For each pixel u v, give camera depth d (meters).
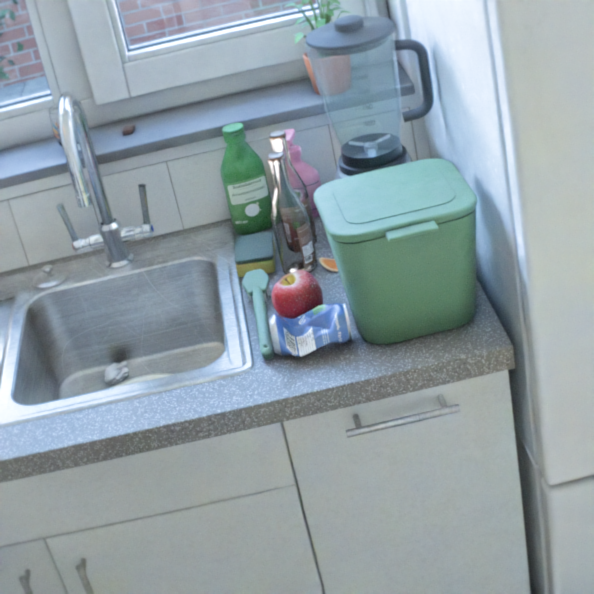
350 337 1.719
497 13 1.355
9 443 1.670
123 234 2.070
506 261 1.646
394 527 1.836
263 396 1.657
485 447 1.781
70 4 2.059
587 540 1.771
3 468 1.644
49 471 1.656
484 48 1.461
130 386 1.740
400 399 1.718
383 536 1.842
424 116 2.085
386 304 1.666
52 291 2.064
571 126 1.431
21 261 2.165
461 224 1.614
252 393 1.668
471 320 1.725
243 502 1.774
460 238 1.626
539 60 1.384
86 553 1.787
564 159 1.452
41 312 2.064
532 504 1.862
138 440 1.648
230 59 2.149
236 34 2.133
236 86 2.197
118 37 2.107
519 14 1.353
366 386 1.651
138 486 1.736
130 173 2.110
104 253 2.156
